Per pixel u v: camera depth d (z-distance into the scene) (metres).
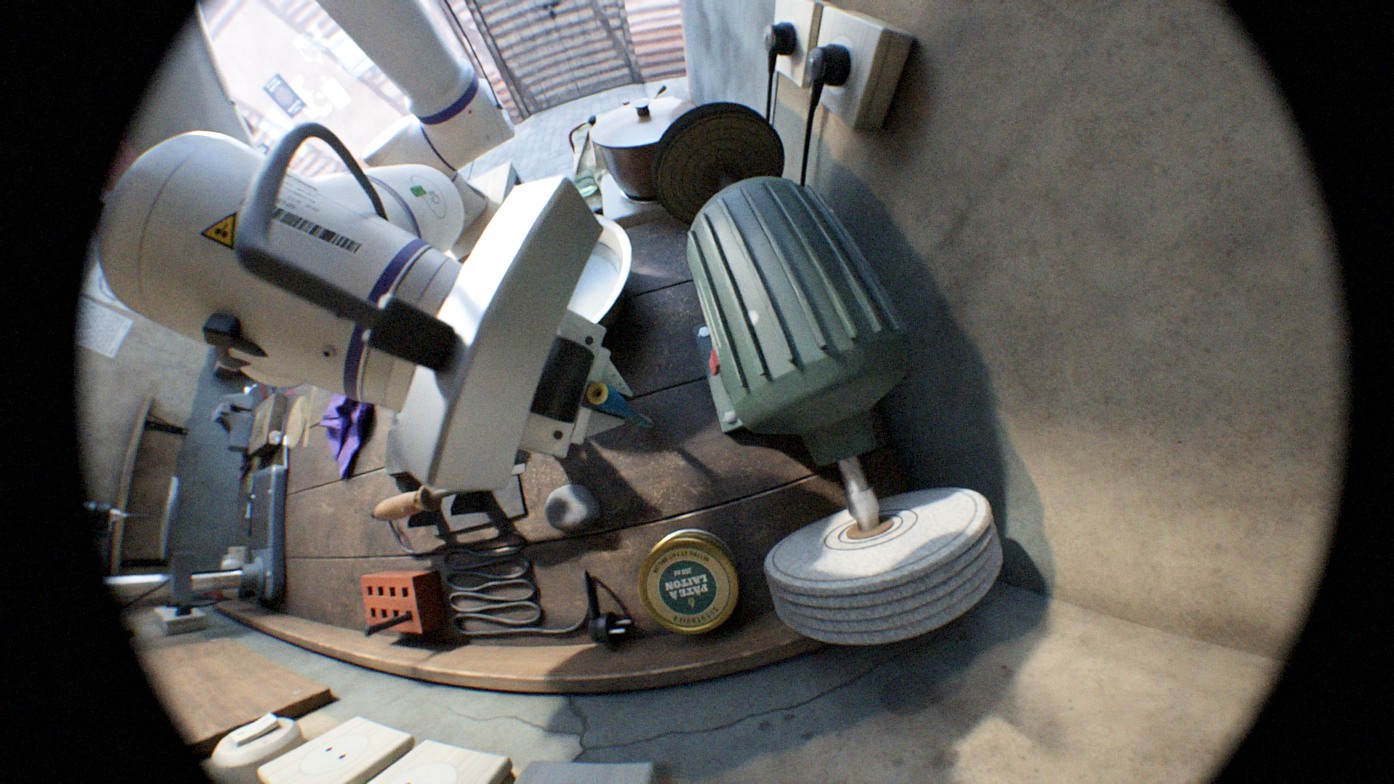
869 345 0.140
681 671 0.186
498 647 0.235
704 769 0.098
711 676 0.184
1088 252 0.081
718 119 0.218
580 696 0.178
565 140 2.085
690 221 0.333
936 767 0.059
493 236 0.065
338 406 0.315
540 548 0.286
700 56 0.510
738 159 0.266
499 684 0.174
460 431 0.052
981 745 0.058
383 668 0.161
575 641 0.248
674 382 0.349
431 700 0.142
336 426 0.318
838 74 0.155
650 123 0.352
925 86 0.129
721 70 0.439
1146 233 0.051
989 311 0.157
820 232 0.165
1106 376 0.086
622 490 0.308
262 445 0.293
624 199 0.479
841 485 0.300
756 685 0.170
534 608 0.260
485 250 0.064
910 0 0.095
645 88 2.426
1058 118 0.067
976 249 0.152
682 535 0.262
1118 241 0.065
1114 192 0.059
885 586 0.097
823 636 0.108
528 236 0.062
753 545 0.284
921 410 0.260
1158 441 0.060
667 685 0.190
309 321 0.061
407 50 0.190
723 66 0.422
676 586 0.234
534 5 1.408
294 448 0.330
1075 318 0.098
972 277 0.163
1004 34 0.065
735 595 0.230
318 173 1.512
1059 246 0.096
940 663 0.124
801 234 0.159
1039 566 0.130
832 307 0.147
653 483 0.310
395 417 0.332
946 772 0.055
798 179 0.359
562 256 0.074
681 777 0.093
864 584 0.103
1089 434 0.098
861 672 0.149
